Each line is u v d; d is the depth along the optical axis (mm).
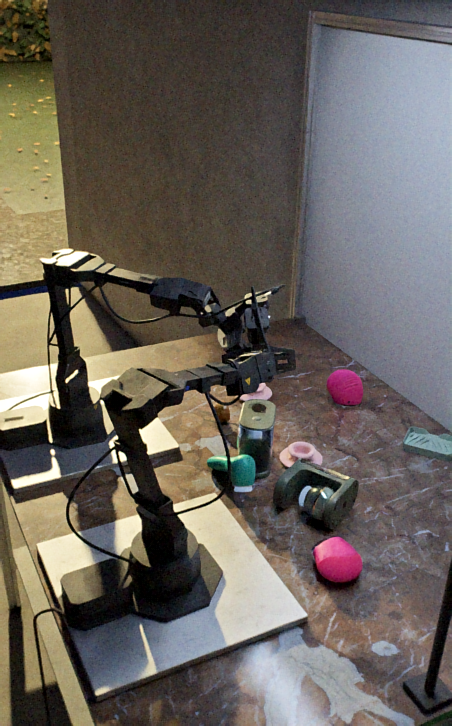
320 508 1569
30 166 7793
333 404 2040
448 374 1898
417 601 1417
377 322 2127
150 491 1278
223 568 1460
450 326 1855
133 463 1253
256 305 1501
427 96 1768
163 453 1808
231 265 3000
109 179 4055
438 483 1741
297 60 2315
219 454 1822
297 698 1225
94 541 1519
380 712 1206
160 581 1352
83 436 1833
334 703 1218
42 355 4098
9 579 2431
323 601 1412
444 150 1753
